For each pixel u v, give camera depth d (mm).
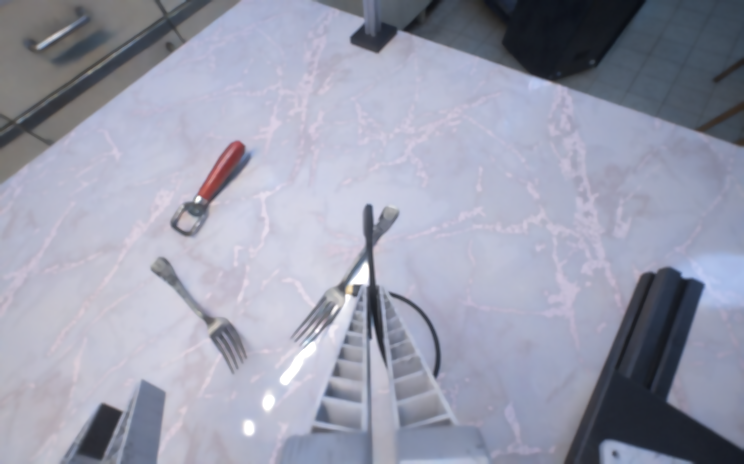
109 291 319
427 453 76
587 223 292
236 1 743
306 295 293
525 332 258
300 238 320
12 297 329
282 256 314
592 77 1290
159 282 317
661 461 182
